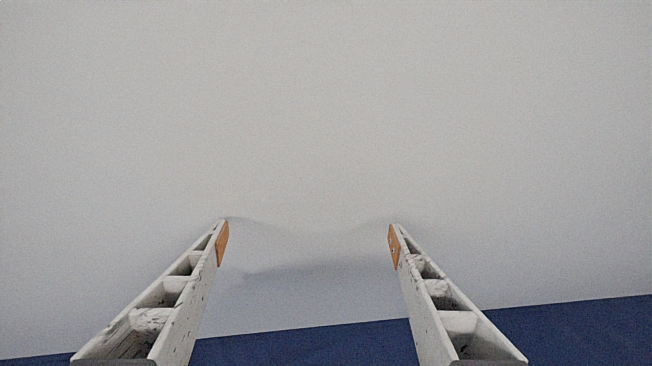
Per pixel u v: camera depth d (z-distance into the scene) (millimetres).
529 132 135
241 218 172
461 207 185
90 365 86
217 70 97
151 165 130
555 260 286
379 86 108
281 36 90
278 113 113
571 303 447
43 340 346
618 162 161
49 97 99
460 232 215
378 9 86
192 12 83
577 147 147
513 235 228
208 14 83
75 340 361
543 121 130
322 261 235
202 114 111
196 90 102
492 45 99
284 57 96
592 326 433
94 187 138
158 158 127
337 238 205
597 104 125
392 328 428
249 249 206
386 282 293
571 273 326
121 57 91
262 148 128
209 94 104
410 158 142
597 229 234
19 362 404
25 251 179
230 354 410
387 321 432
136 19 83
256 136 122
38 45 86
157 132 115
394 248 151
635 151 155
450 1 87
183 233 180
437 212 188
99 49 88
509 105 121
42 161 122
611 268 325
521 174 162
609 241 257
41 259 189
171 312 104
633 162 163
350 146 132
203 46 90
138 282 234
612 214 214
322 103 111
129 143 119
